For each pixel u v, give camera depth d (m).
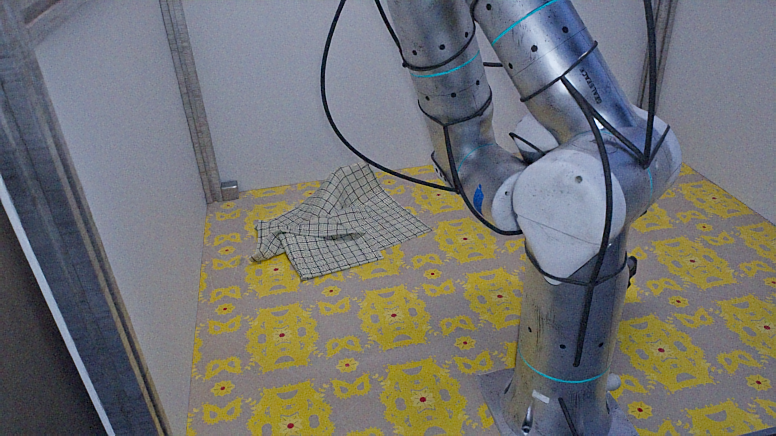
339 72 1.408
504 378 0.919
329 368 0.971
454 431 0.852
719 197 1.367
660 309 1.050
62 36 0.602
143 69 0.967
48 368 1.341
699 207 1.334
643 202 0.642
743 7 1.249
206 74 1.346
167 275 0.916
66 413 1.398
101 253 0.503
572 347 0.719
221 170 1.473
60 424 1.356
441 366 0.962
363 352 0.999
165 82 1.149
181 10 1.232
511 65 0.696
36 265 0.466
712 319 1.020
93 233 0.491
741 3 1.252
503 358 0.970
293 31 1.337
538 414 0.798
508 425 0.841
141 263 0.776
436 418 0.874
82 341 0.512
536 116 0.710
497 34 0.689
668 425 0.839
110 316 0.505
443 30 0.767
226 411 0.905
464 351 0.988
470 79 0.813
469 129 0.851
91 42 0.700
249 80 1.373
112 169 0.710
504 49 0.691
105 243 0.642
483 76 0.834
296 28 1.335
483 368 0.953
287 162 1.499
